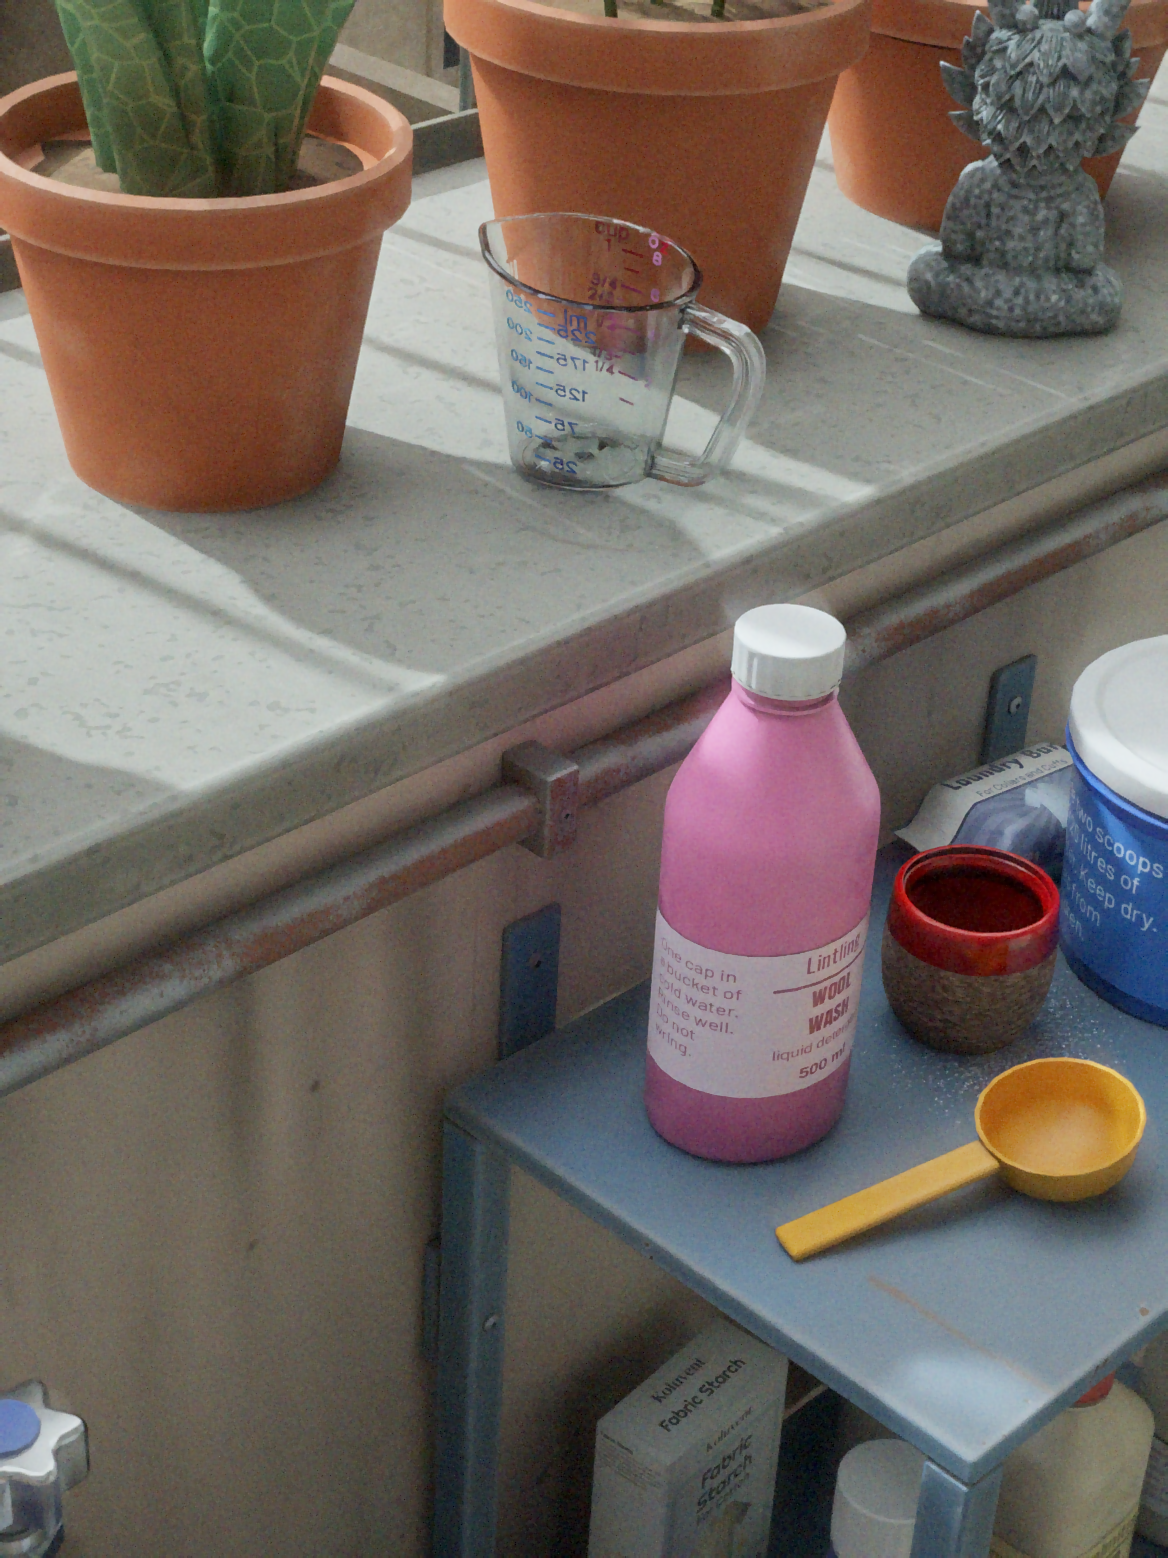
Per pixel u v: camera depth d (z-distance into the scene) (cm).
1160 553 130.3
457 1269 109.1
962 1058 108.6
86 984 89.3
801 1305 96.3
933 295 123.0
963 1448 90.9
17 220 98.1
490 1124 103.9
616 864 108.9
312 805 92.2
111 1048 92.3
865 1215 98.9
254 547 102.5
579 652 99.1
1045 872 118.2
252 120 99.8
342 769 92.6
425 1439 116.2
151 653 95.5
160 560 101.2
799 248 130.6
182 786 88.4
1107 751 106.9
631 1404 119.7
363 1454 113.3
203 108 98.4
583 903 108.4
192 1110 96.6
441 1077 106.4
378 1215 107.1
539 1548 126.9
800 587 107.4
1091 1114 103.8
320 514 105.0
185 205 95.5
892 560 114.1
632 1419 118.9
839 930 98.0
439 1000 104.3
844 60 113.3
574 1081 106.3
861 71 130.0
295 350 101.3
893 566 114.3
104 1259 96.5
